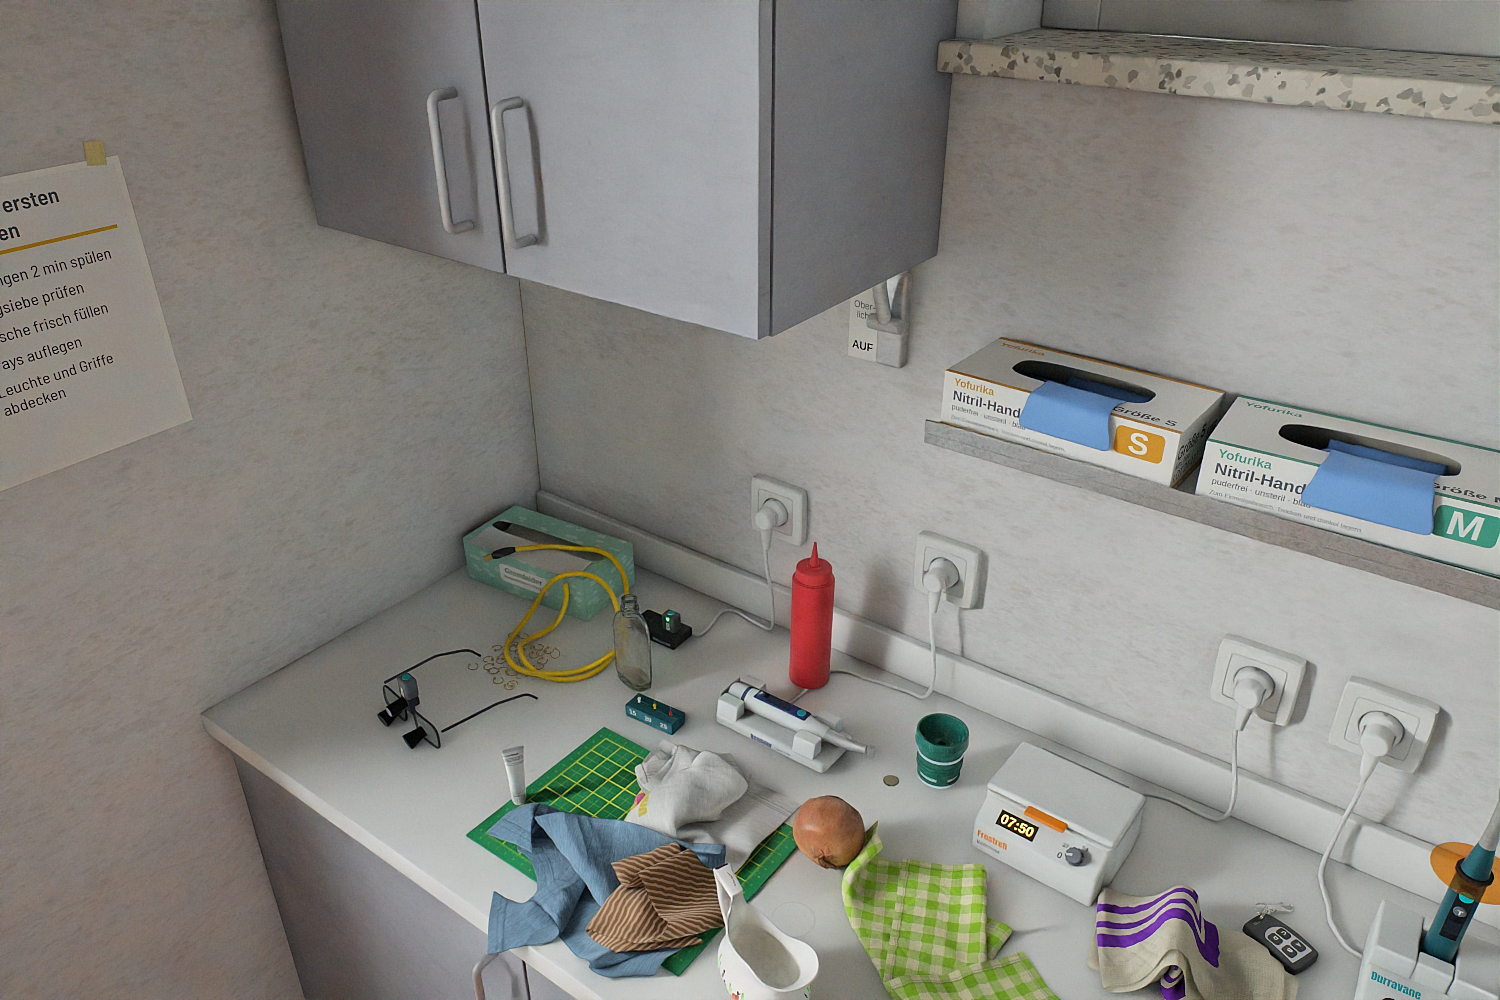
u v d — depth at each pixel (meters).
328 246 1.345
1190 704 1.221
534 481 1.762
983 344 1.200
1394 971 1.003
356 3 1.097
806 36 0.885
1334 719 1.114
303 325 1.348
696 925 1.071
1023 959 1.064
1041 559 1.263
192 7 1.139
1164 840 1.199
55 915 1.307
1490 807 1.068
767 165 0.896
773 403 1.413
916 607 1.404
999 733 1.351
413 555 1.600
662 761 1.277
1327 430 1.010
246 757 1.346
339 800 1.252
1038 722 1.338
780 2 0.845
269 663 1.450
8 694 1.188
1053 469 1.050
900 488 1.344
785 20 0.857
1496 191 0.874
